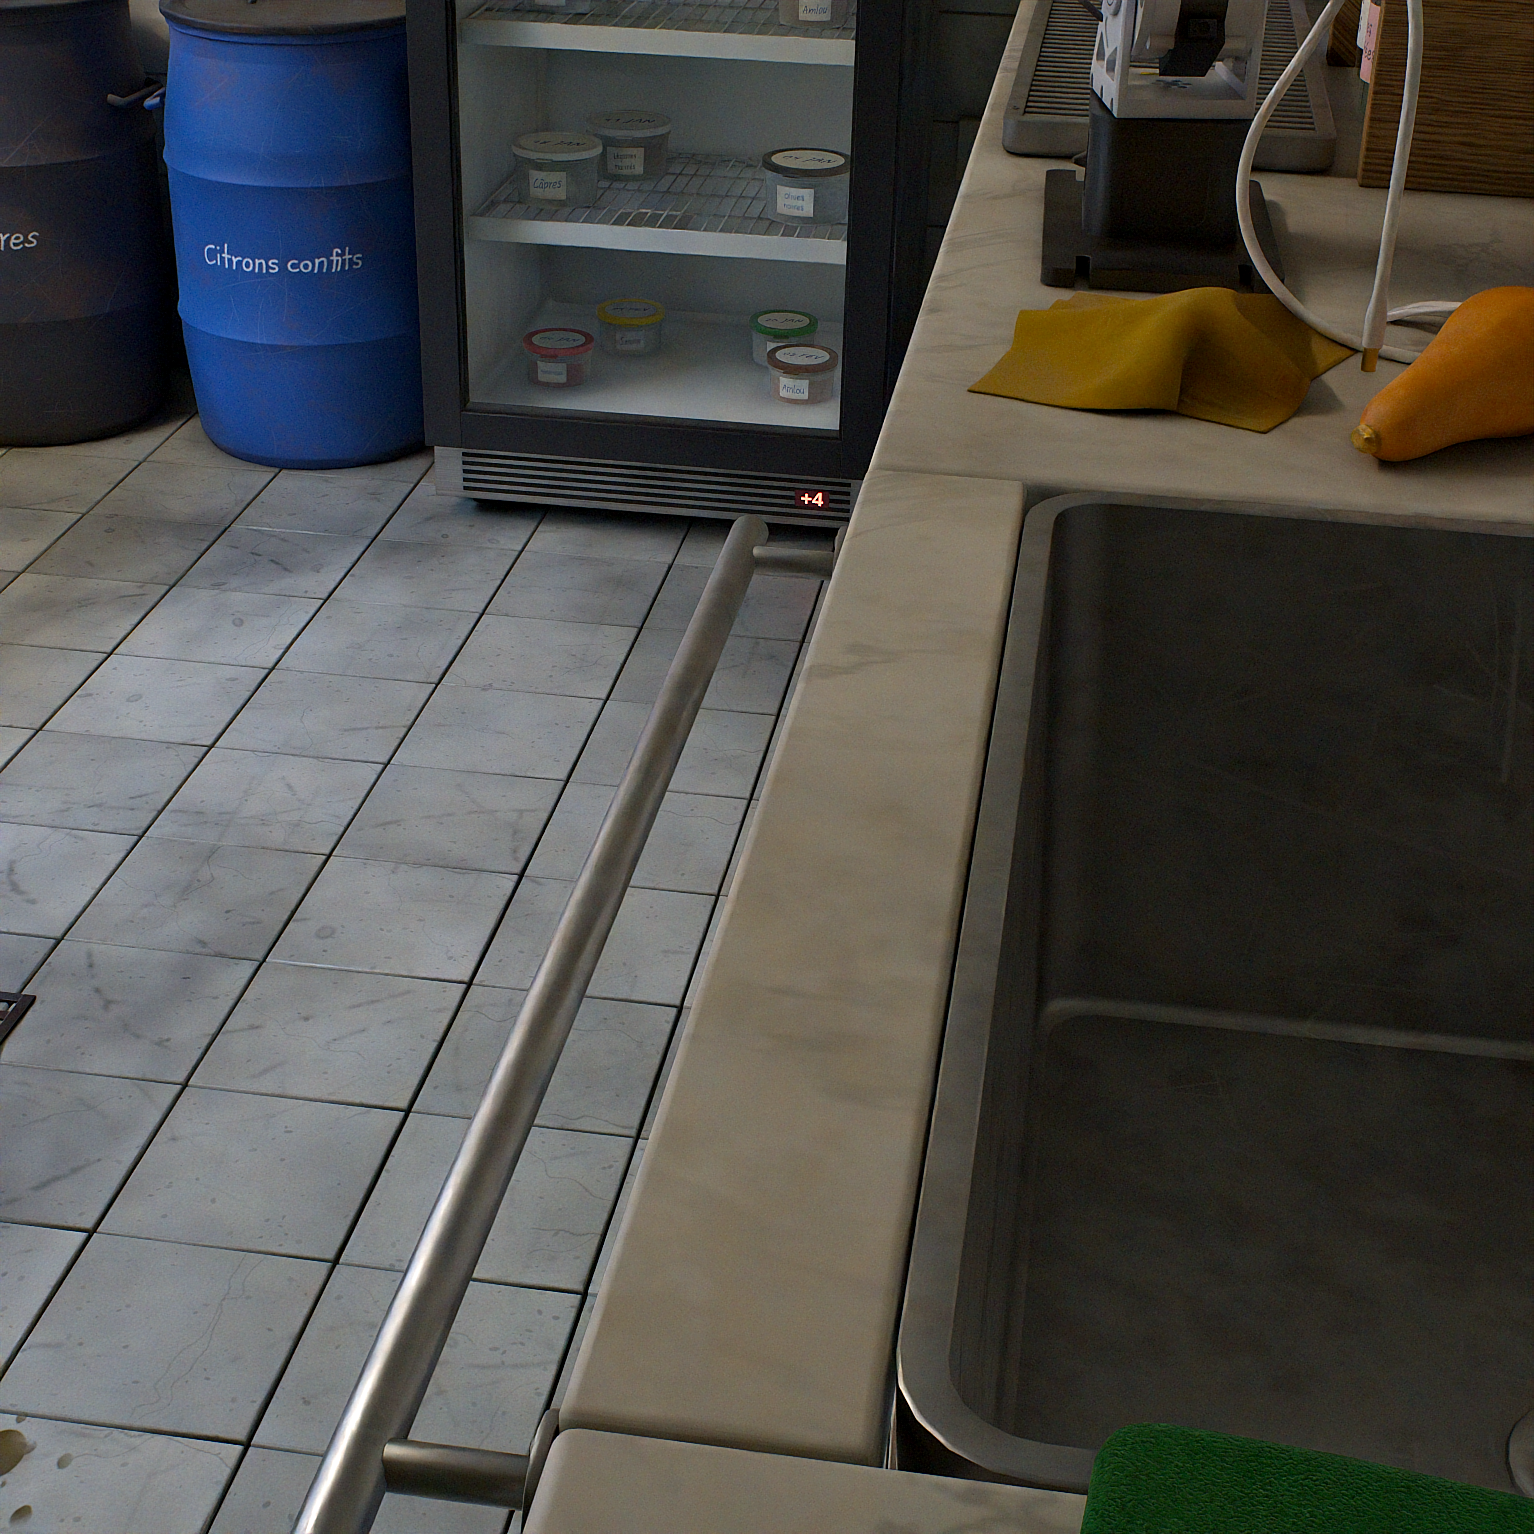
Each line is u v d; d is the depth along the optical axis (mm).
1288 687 1021
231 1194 1925
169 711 2675
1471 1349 903
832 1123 609
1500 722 1013
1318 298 1254
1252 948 1077
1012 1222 928
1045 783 1036
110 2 3195
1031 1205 972
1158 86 1300
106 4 3198
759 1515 490
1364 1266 944
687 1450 506
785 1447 510
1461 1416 871
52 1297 1821
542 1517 489
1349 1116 1032
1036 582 921
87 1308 1801
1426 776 1028
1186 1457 460
